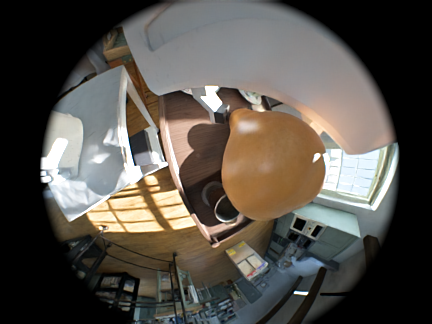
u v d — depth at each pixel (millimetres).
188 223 932
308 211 1092
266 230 1911
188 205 185
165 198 798
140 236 601
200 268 1082
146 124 612
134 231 564
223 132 229
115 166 86
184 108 174
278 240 1762
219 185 239
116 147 83
